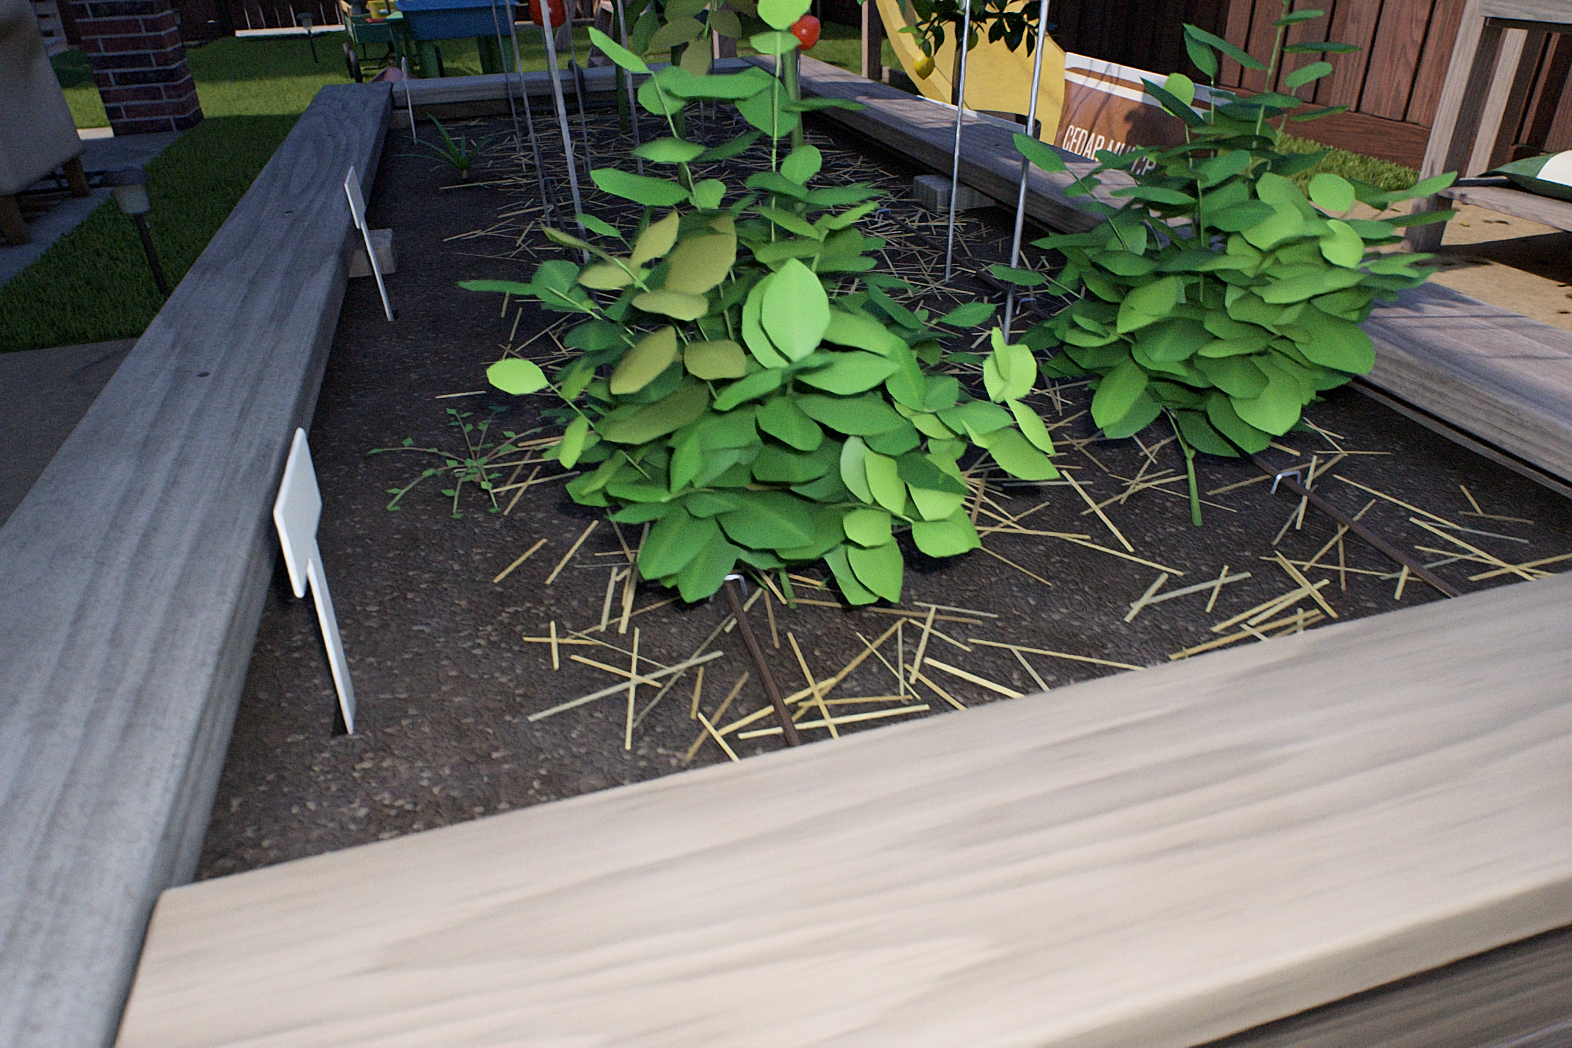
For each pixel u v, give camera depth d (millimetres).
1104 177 1196
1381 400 808
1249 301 512
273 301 894
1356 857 345
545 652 566
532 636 580
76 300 2816
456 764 491
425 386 898
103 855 361
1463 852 345
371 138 1566
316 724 520
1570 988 505
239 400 707
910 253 1198
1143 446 739
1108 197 1115
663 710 521
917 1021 299
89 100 6357
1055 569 620
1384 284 496
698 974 314
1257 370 533
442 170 1672
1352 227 517
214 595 500
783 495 483
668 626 585
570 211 1415
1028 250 1186
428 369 932
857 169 1553
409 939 328
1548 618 454
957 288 1080
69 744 411
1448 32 3490
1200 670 430
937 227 1286
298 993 313
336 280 970
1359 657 435
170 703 431
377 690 542
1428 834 352
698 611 597
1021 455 474
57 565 529
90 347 2561
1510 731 394
